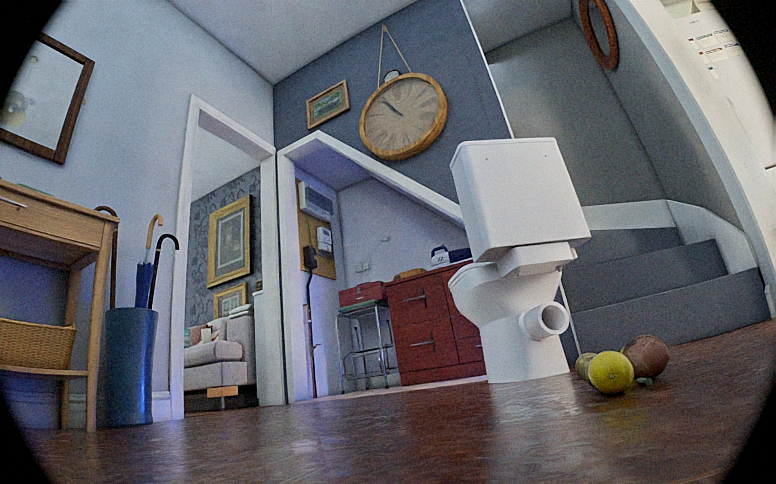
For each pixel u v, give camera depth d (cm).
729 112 130.1
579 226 111.7
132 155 175.3
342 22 264.5
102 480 30.6
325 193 332.1
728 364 45.0
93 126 158.7
